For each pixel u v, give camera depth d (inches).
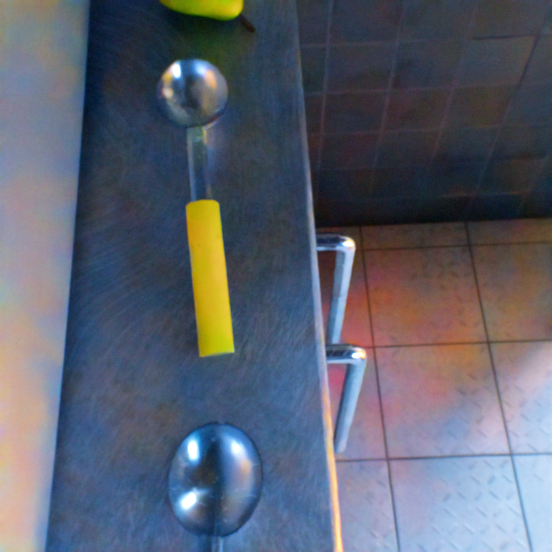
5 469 15.22
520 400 57.41
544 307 60.86
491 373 58.35
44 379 18.03
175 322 20.99
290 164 23.39
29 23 18.34
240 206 22.70
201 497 18.76
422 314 60.56
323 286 61.66
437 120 53.25
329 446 19.50
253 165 23.37
